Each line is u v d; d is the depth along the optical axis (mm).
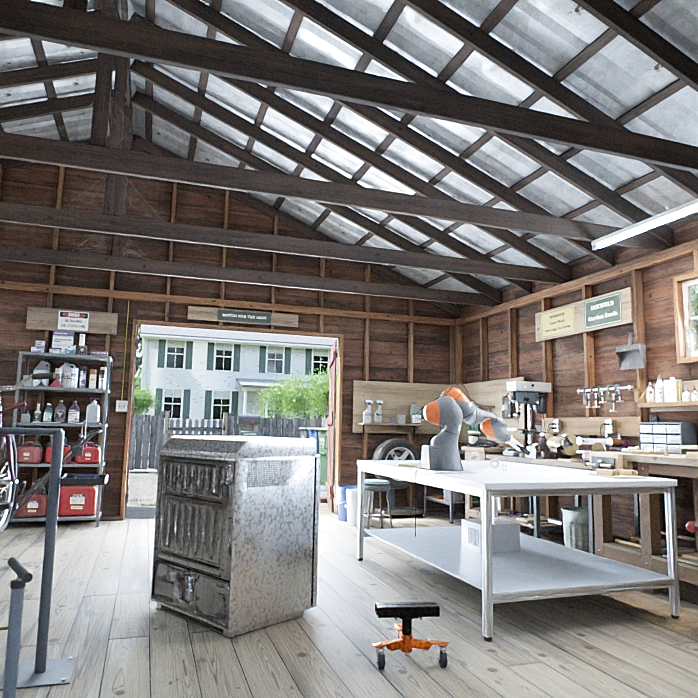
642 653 2826
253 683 2415
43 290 6345
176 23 4766
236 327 6961
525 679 2513
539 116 2947
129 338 6662
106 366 6458
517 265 5730
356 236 7216
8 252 5430
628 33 3158
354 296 7580
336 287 6415
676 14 3129
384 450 7043
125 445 6425
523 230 4326
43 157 3333
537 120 2940
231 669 2551
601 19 3140
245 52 2490
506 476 3485
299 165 6096
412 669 2592
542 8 3399
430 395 7642
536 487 3132
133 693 2300
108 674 2468
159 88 5786
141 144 6871
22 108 5577
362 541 4701
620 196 4601
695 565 3625
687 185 4058
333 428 7345
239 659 2660
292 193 3782
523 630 3126
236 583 2946
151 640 2867
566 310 5748
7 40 4722
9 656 1699
